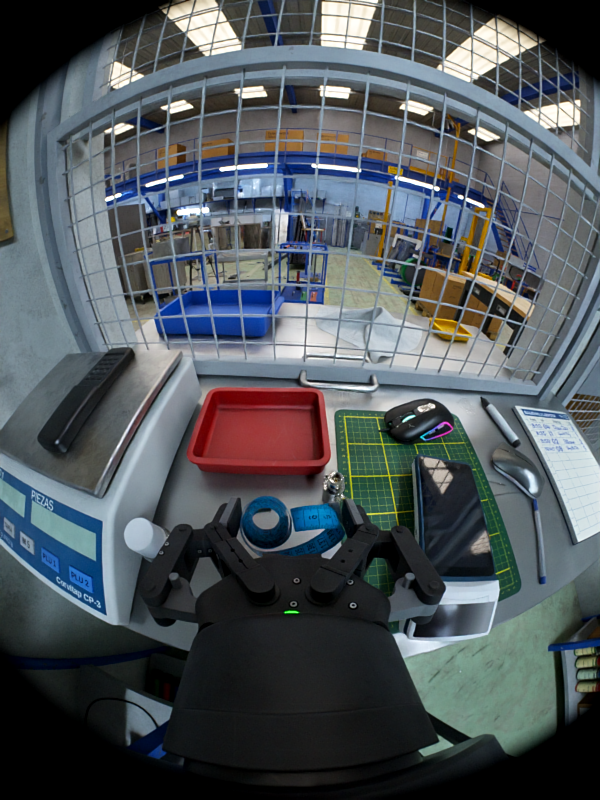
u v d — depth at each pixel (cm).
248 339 50.7
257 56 8.1
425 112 420.4
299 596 7.6
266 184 732.6
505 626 57.1
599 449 75.3
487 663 44.2
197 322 48.8
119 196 574.8
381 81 13.2
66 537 11.0
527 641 45.8
